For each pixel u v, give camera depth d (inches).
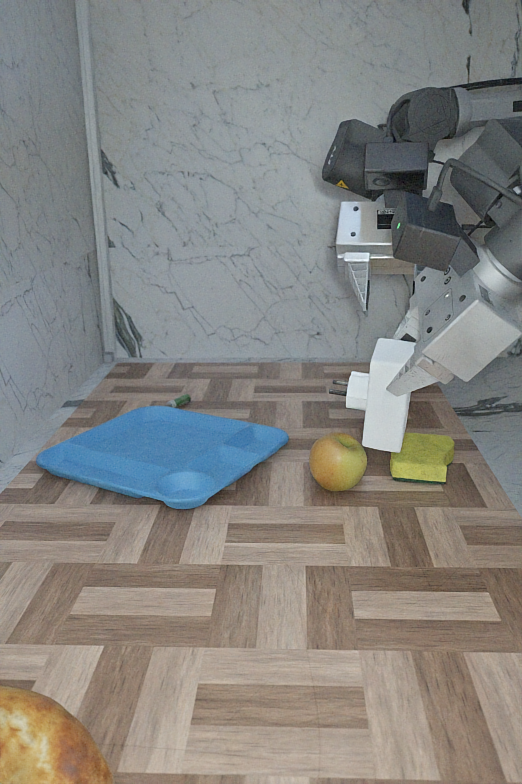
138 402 46.87
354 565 27.63
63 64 46.86
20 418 39.62
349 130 31.42
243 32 50.12
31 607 25.29
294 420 43.21
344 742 19.23
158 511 32.14
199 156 52.83
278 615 24.65
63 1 46.85
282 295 55.78
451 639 23.29
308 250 54.61
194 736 19.50
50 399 44.43
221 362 55.98
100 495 33.77
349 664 22.20
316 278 55.25
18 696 18.31
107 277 55.17
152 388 49.75
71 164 48.53
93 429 39.90
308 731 19.62
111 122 52.36
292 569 27.42
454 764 18.48
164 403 46.60
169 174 53.33
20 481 35.39
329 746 19.10
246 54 50.55
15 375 38.91
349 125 31.36
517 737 19.31
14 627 24.21
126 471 35.67
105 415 44.53
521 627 23.84
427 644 23.07
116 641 23.43
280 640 23.36
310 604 25.24
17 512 32.23
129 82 51.46
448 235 21.93
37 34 42.17
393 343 26.84
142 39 50.54
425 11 49.21
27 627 24.20
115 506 32.67
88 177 52.48
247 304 56.13
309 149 52.34
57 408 45.73
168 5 49.80
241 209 53.88
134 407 45.92
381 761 18.60
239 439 38.87
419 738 19.33
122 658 22.62
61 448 37.73
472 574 26.92
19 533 30.39
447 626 23.94
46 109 43.69
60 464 37.08
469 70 50.23
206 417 41.81
